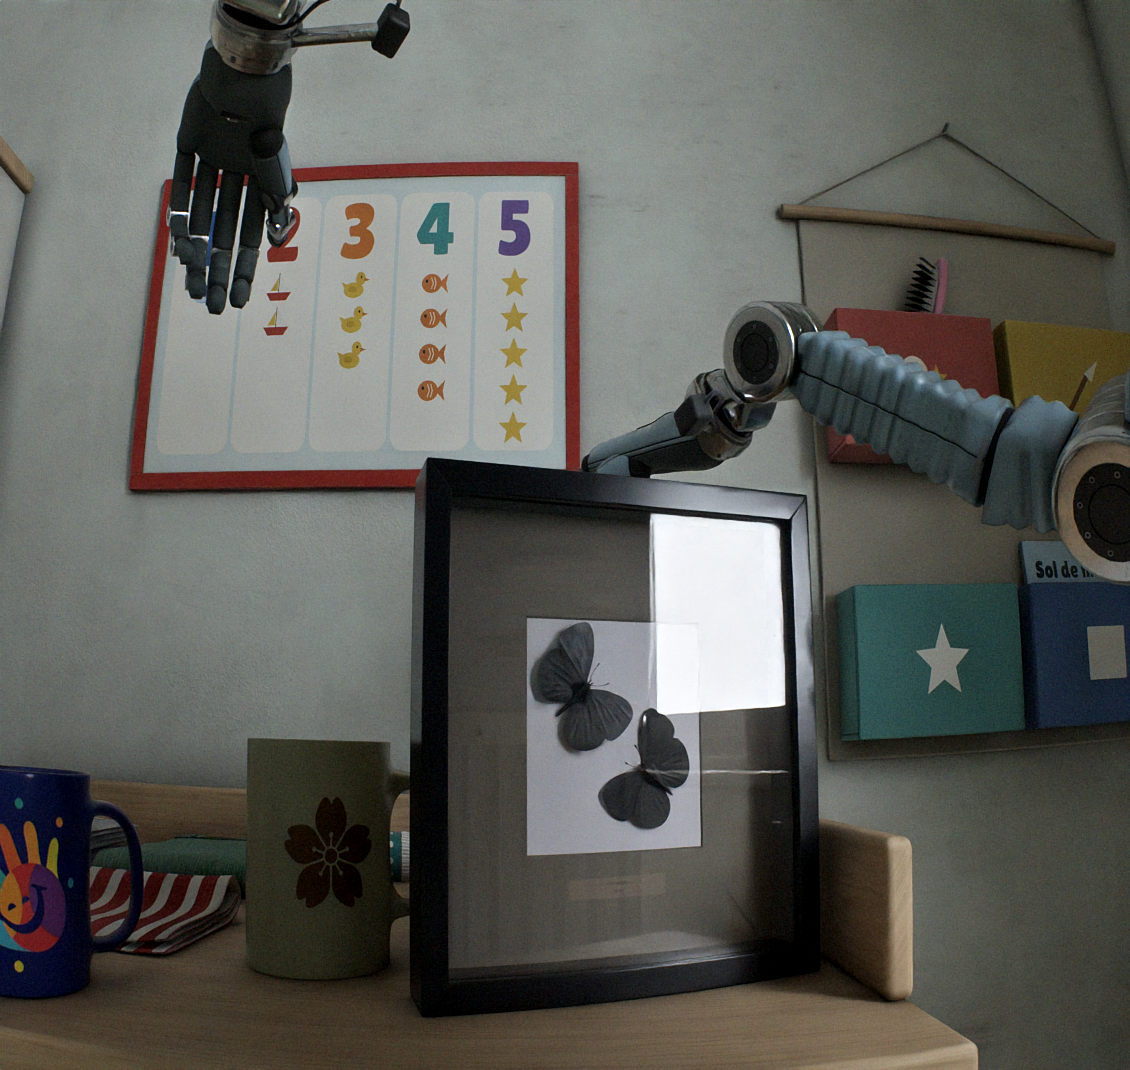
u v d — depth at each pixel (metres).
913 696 1.003
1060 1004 1.021
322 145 1.176
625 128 1.196
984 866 1.049
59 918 0.415
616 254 1.163
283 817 0.521
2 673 1.040
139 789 0.992
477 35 1.214
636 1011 0.458
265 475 1.084
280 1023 0.416
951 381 0.615
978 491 0.585
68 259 1.137
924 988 1.022
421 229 1.148
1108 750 1.078
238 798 0.997
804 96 1.218
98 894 0.629
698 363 1.142
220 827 0.990
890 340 1.075
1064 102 1.246
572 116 1.196
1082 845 1.056
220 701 1.048
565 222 1.157
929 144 1.215
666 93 1.208
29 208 1.150
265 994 0.466
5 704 1.033
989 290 1.171
